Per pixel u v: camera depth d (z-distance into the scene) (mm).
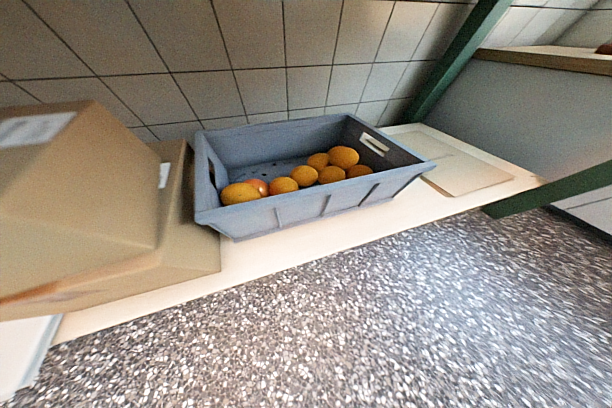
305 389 318
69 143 137
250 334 373
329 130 472
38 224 95
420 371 336
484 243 534
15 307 156
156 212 204
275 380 325
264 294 428
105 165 162
